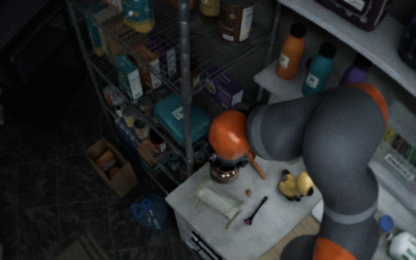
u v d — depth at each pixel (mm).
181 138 1183
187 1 613
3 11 1722
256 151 688
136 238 1954
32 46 2036
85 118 2480
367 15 589
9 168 2160
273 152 641
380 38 620
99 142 2002
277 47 1135
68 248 1858
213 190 1061
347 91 499
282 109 632
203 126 1217
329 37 919
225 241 1109
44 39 2080
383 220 1041
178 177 1612
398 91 820
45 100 2333
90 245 1889
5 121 2421
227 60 1433
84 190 2122
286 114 618
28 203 2012
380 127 468
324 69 802
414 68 561
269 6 1031
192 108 1256
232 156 834
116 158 2184
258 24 1132
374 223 710
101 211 2043
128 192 2141
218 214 1170
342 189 484
